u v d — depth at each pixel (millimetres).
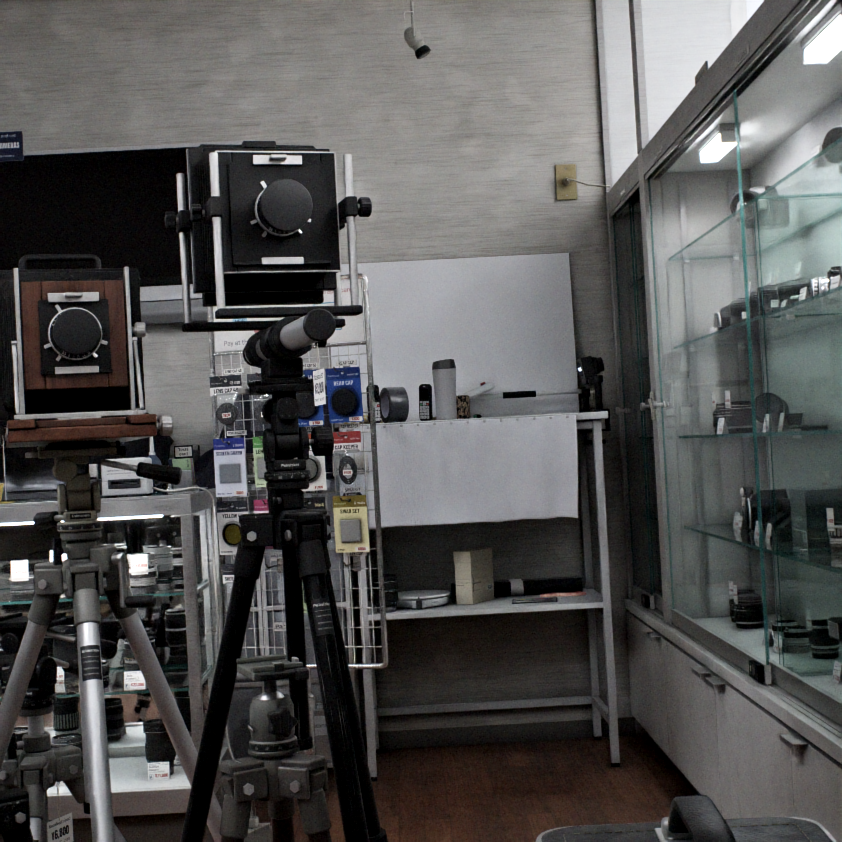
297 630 1994
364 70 4665
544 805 3809
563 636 4641
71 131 4644
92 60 4650
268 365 1979
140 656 2120
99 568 2009
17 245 4534
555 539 4646
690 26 3978
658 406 3953
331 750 1886
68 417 1951
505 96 4671
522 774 4177
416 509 4175
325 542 1961
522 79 4674
